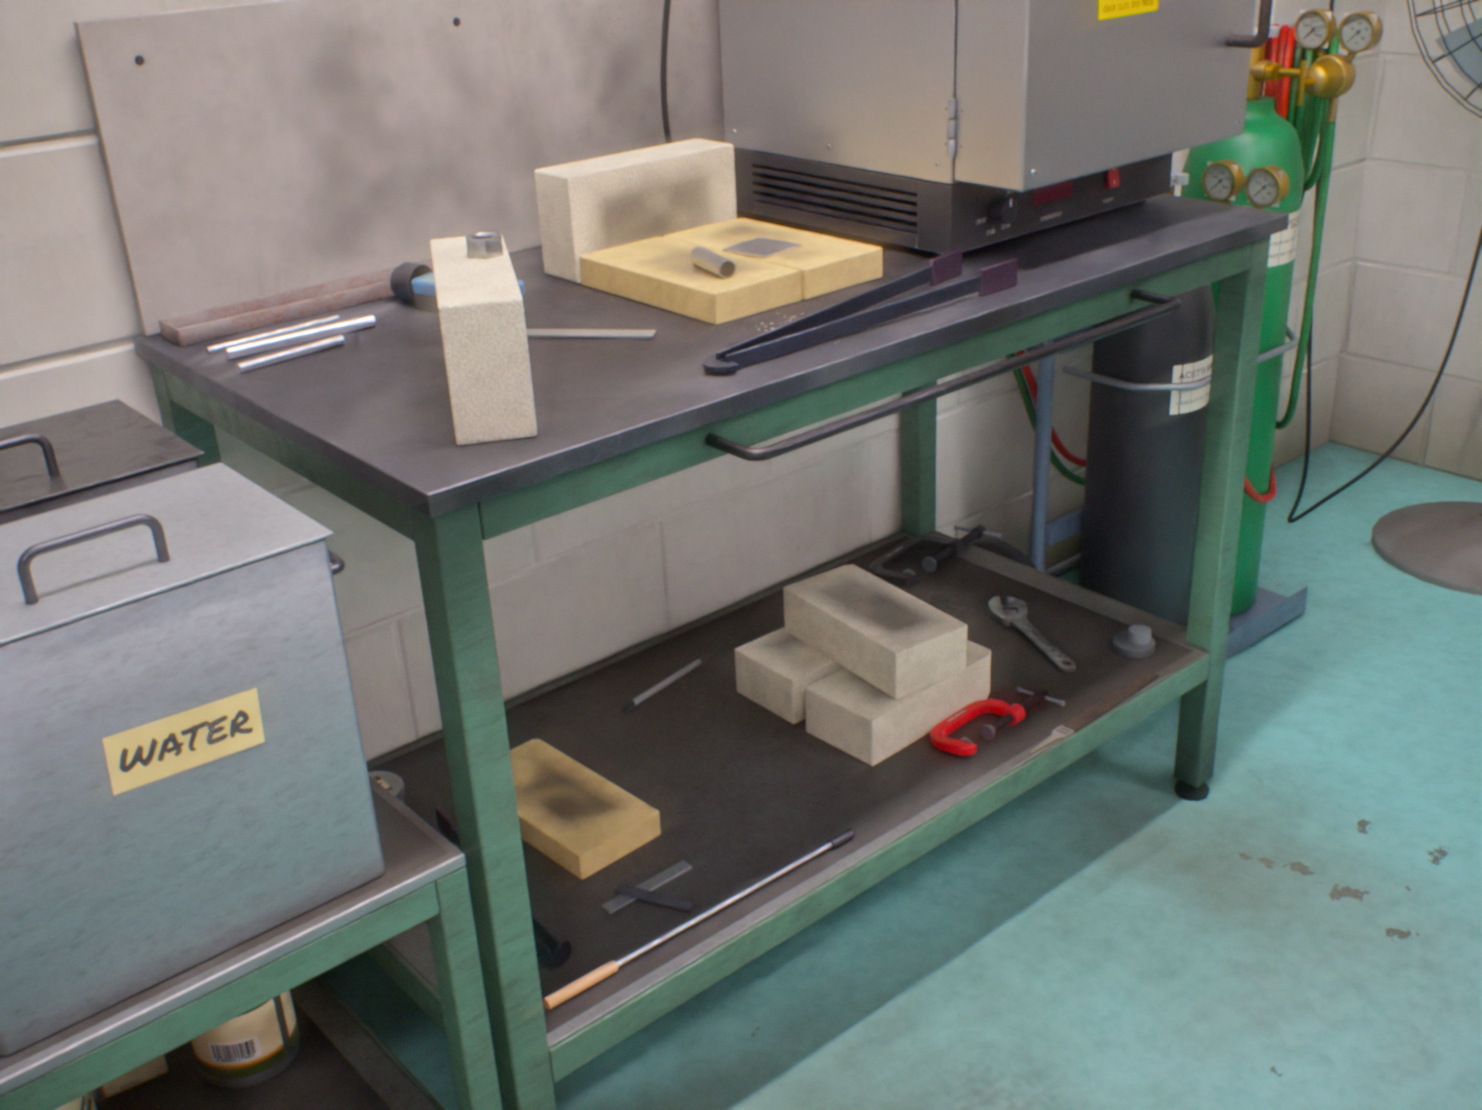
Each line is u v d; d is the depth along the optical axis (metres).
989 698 1.929
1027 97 1.490
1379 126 2.999
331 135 1.576
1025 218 1.692
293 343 1.459
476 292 1.178
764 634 2.110
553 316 1.516
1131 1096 1.631
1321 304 3.095
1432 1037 1.690
